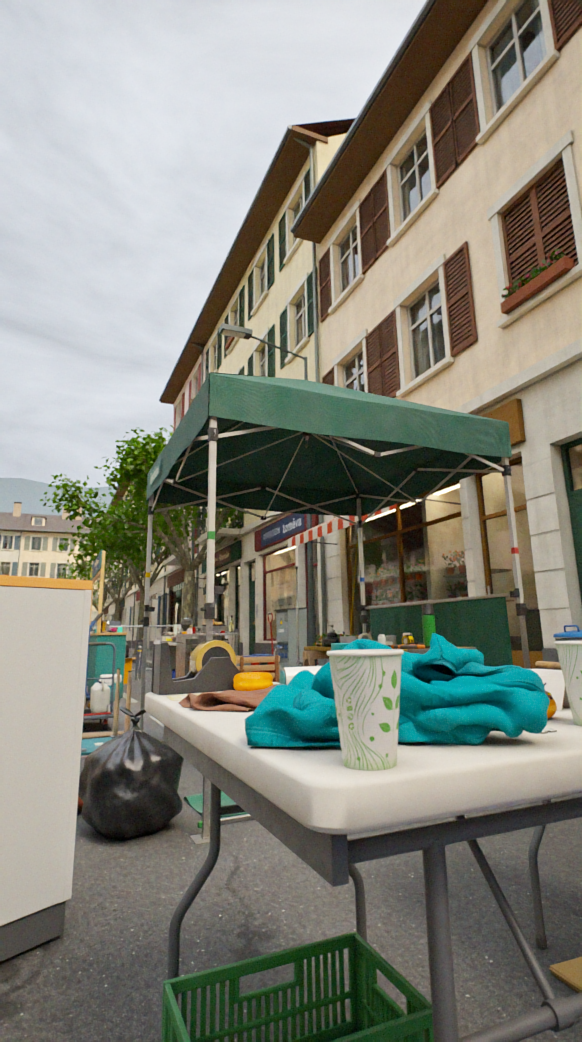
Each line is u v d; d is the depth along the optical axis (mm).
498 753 609
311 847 585
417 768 550
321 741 666
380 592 11547
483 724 652
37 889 1620
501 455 3615
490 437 3611
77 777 1761
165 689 1291
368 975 1189
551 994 644
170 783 2554
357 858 574
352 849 574
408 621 4500
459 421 3536
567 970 1424
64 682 1778
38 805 1659
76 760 1767
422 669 741
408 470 4724
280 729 667
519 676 675
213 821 1286
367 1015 1175
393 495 4918
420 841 604
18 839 1602
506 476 3621
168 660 1308
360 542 5293
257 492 5035
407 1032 961
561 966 1441
